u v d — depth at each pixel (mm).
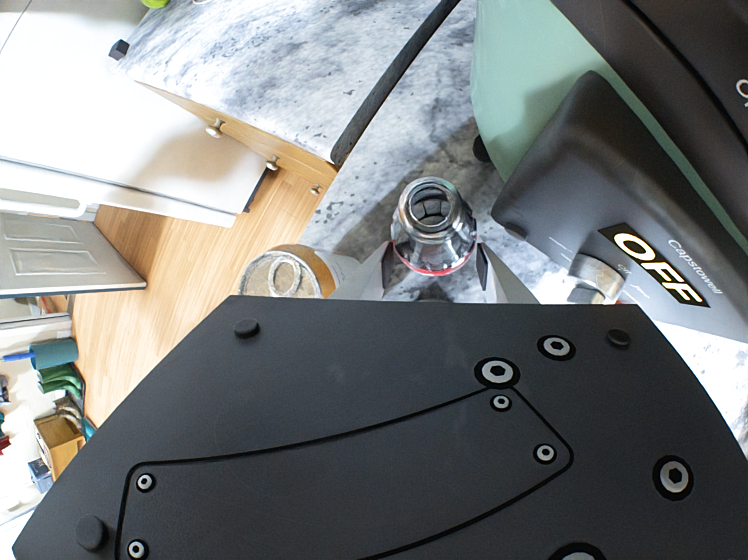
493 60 137
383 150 283
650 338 51
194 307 1400
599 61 65
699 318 96
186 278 1407
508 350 56
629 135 67
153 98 579
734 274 59
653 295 123
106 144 529
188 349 61
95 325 1619
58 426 1616
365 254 289
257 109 309
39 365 1303
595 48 62
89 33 304
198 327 69
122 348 1549
